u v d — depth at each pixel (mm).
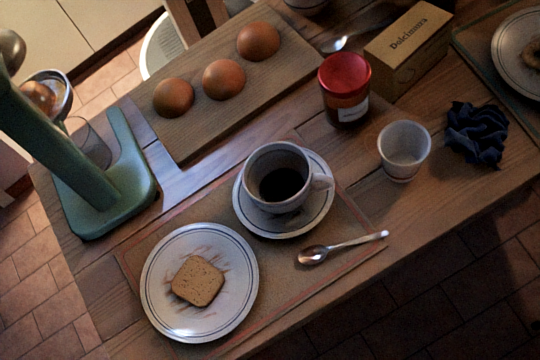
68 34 1887
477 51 675
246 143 779
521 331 1388
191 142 792
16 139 594
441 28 621
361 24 751
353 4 763
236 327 723
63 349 1905
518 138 638
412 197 676
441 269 1501
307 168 676
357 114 687
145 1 1907
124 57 2097
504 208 1465
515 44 648
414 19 636
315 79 760
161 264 769
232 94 778
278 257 722
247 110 769
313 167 713
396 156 692
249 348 715
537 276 1399
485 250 1465
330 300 689
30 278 2025
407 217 673
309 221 698
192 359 736
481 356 1416
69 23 1845
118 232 826
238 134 786
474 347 1427
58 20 1811
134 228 817
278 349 1630
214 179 786
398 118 703
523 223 1437
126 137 823
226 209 764
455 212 652
